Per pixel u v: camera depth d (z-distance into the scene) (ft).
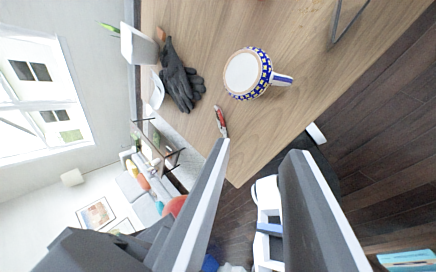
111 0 4.245
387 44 0.438
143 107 7.144
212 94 1.054
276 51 0.680
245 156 1.057
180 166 6.717
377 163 2.047
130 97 7.215
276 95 0.756
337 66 0.551
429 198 1.733
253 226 4.694
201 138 1.339
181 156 6.276
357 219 2.493
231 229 5.740
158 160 4.756
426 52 1.391
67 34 3.965
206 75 1.027
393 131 1.812
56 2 3.387
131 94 7.132
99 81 5.565
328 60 0.563
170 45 1.031
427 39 1.354
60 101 5.050
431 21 1.291
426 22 1.317
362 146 2.112
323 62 0.576
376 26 0.440
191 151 5.560
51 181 6.548
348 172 2.360
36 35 3.458
